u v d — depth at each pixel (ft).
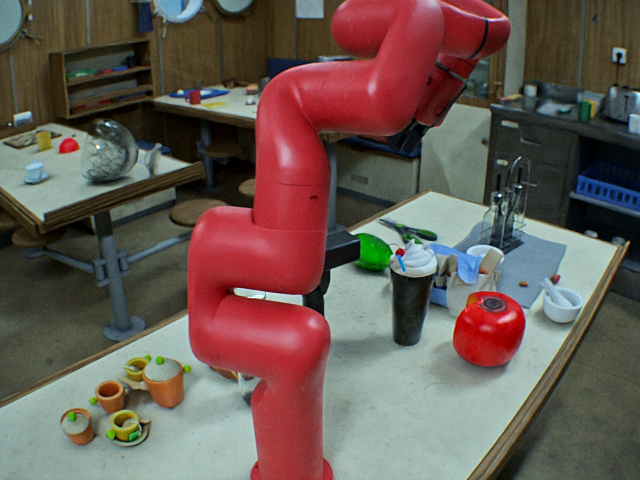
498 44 2.507
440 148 10.976
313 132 1.949
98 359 3.281
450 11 2.263
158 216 11.863
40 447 2.485
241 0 13.227
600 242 4.921
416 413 2.889
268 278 1.906
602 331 7.584
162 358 2.847
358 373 3.234
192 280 1.969
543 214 9.055
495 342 3.046
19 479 2.241
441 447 2.632
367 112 1.771
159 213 12.026
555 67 9.737
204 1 12.661
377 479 2.446
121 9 10.952
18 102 9.729
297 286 1.924
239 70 14.310
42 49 9.774
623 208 7.976
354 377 3.199
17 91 9.629
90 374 3.126
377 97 1.743
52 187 6.465
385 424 2.815
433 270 3.244
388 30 1.809
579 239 4.988
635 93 7.894
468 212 5.613
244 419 2.848
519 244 4.830
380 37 1.932
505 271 4.397
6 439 2.492
